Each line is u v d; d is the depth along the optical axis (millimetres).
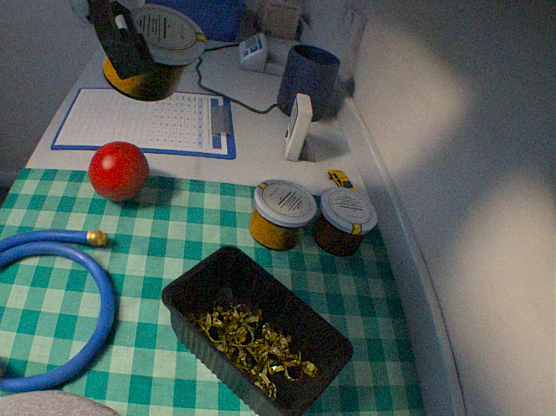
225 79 866
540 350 276
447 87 440
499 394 324
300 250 564
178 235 553
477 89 375
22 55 1302
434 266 482
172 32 312
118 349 442
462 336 406
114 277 499
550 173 271
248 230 574
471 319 393
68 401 322
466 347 396
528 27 261
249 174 654
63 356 427
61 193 578
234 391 417
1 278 476
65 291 477
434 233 486
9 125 1565
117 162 513
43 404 308
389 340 490
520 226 319
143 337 455
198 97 787
